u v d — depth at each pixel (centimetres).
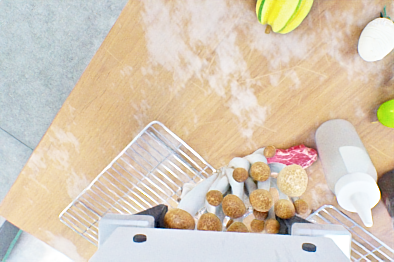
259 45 45.8
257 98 49.5
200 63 48.3
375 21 40.4
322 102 48.4
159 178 59.4
